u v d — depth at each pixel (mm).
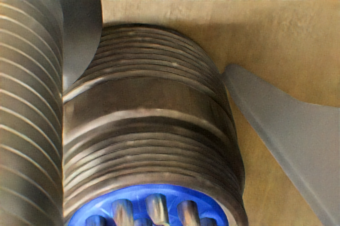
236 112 138
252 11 125
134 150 102
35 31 85
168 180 99
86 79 114
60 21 94
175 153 103
